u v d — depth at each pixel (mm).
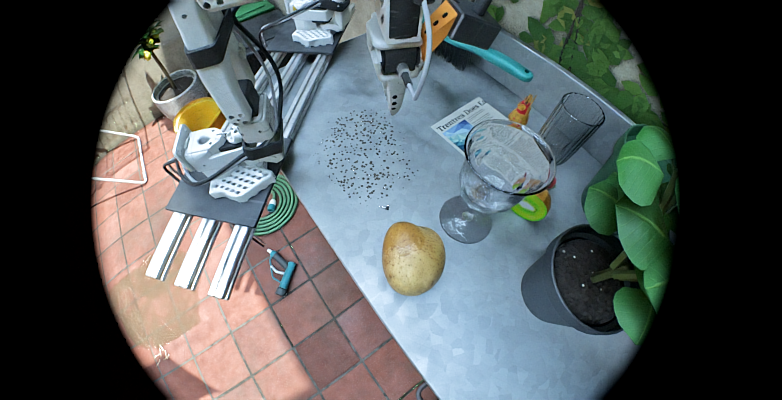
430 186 375
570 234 258
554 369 264
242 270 1120
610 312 217
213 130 299
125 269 1097
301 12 431
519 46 408
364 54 523
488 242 336
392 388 918
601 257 242
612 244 248
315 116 439
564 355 271
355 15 779
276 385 913
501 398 253
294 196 1296
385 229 344
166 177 1349
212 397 875
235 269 308
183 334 982
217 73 196
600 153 390
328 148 407
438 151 405
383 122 433
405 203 362
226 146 297
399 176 383
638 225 129
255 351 968
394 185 376
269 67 475
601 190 179
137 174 1361
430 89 472
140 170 1374
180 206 328
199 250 306
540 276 252
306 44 489
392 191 371
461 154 403
